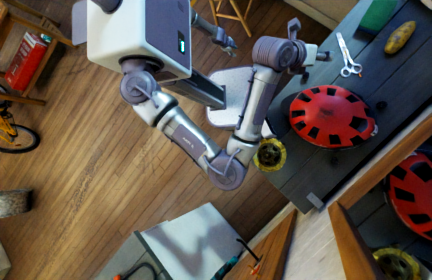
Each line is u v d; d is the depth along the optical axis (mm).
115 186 2381
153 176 2199
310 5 1600
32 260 2845
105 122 2479
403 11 709
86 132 2587
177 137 626
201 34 2069
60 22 2860
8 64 3262
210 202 1957
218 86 1571
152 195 2194
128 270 1137
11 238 3035
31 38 2536
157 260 1098
